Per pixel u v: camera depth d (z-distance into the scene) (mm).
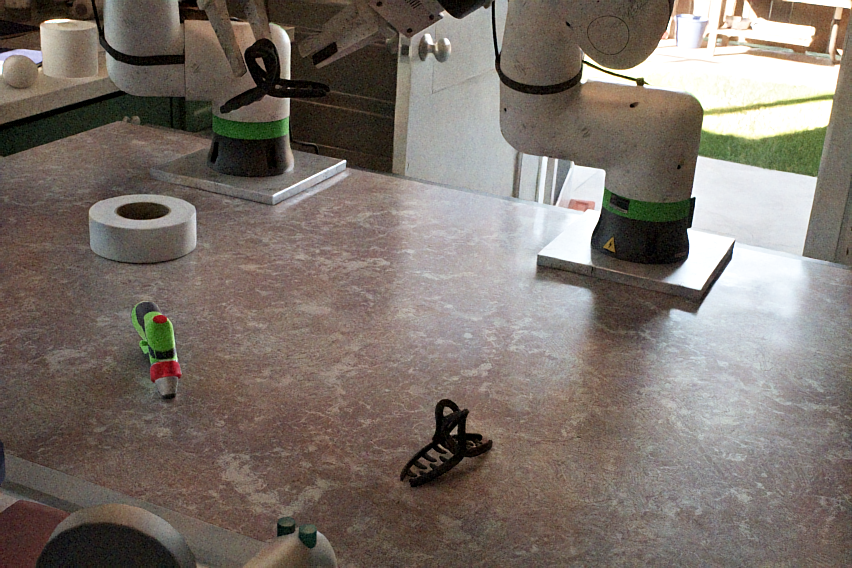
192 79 1988
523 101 1765
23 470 1215
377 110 3728
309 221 1926
